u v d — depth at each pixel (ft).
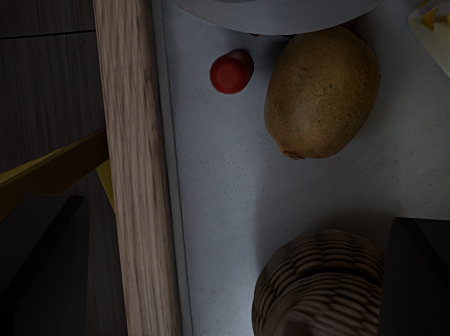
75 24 4.177
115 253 4.341
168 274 1.211
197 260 1.269
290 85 1.080
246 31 0.386
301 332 0.959
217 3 0.328
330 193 1.245
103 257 4.347
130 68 1.165
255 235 1.259
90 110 4.237
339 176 1.240
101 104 4.230
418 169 1.233
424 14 1.048
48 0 4.166
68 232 0.288
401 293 0.309
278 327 0.996
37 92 4.236
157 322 1.218
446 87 1.214
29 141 4.275
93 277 4.366
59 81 4.223
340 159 1.237
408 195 1.240
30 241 0.265
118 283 4.364
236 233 1.260
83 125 4.250
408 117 1.223
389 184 1.239
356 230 1.251
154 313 1.216
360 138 1.231
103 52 1.165
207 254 1.267
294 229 1.255
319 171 1.241
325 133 1.087
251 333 1.282
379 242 1.252
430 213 1.242
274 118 1.100
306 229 1.254
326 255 1.083
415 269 0.290
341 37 1.080
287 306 0.999
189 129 1.240
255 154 1.241
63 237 0.279
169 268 1.212
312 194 1.246
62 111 4.245
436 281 0.263
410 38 1.206
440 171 1.232
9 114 4.260
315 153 1.113
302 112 1.074
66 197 0.316
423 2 1.147
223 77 0.944
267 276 1.115
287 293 1.018
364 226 1.250
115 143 1.182
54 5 4.168
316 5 0.322
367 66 1.091
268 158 1.241
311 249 1.100
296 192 1.247
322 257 1.080
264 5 0.317
